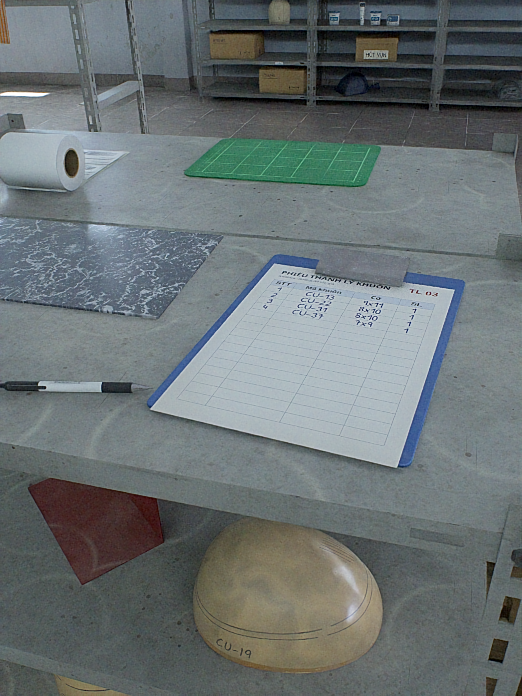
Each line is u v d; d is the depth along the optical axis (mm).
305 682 682
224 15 6061
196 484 501
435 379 588
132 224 920
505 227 872
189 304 723
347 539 838
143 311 707
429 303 702
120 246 851
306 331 663
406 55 5669
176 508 891
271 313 695
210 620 697
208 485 498
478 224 883
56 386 589
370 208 943
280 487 487
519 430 532
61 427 553
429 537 836
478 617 738
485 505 466
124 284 761
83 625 745
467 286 738
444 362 615
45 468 541
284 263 794
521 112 5352
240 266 798
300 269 779
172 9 6041
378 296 719
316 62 5535
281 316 689
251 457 515
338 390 579
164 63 6323
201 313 706
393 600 761
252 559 690
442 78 5746
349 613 681
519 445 517
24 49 6756
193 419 551
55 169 995
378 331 658
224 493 498
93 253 835
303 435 530
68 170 1052
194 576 797
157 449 526
